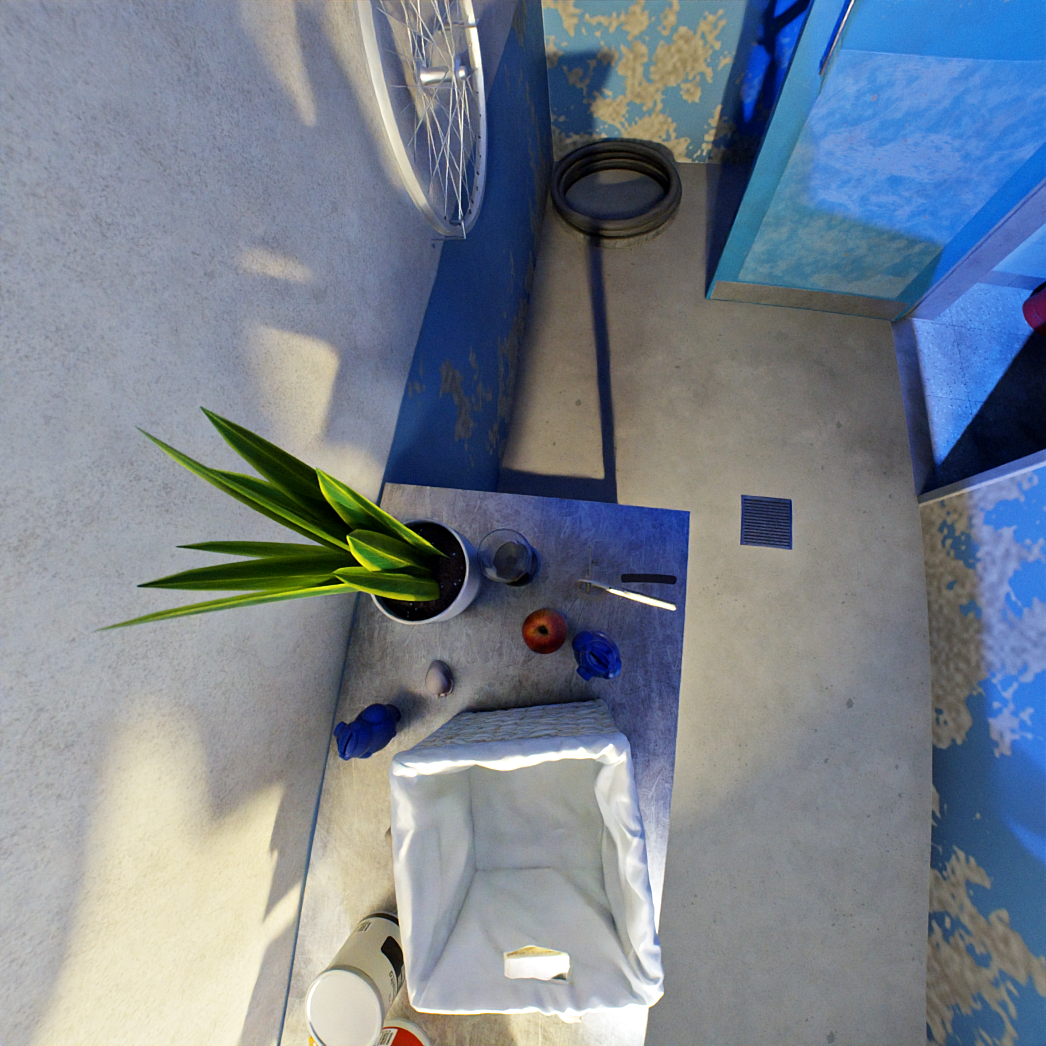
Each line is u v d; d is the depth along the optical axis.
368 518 0.357
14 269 0.213
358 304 0.584
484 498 0.676
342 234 0.524
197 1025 0.378
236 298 0.381
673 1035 1.077
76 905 0.271
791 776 1.235
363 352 0.613
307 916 0.541
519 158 1.358
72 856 0.269
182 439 0.346
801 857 1.170
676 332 1.687
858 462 1.465
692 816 1.240
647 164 1.899
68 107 0.222
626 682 0.581
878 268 1.362
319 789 0.599
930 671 1.258
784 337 1.629
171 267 0.312
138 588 0.319
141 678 0.325
